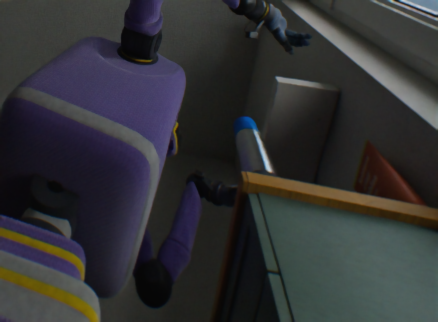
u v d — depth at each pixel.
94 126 0.588
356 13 1.246
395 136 0.790
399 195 0.662
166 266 0.781
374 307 0.454
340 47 1.099
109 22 2.199
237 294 0.645
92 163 0.570
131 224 0.583
